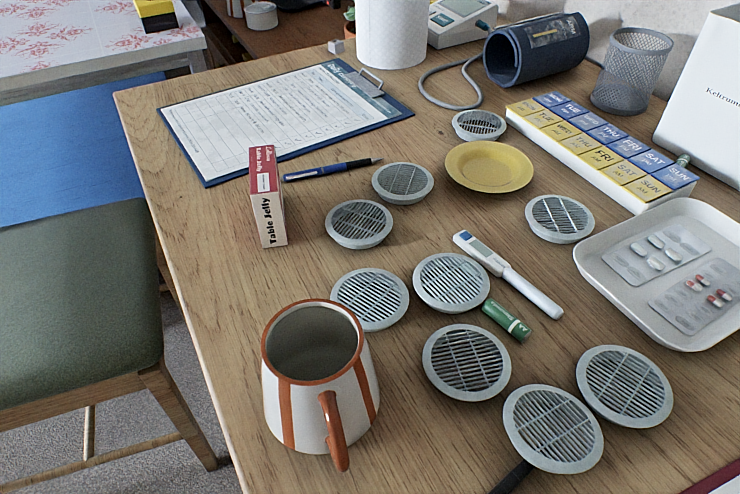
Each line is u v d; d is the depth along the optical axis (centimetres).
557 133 63.6
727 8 56.4
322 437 35.7
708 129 59.6
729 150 58.4
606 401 38.5
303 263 51.3
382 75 81.3
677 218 55.3
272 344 37.6
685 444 37.5
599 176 58.7
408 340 44.4
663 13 72.5
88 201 138.9
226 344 44.3
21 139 162.1
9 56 92.1
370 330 44.8
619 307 45.8
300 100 74.7
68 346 76.6
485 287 46.9
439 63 84.3
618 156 59.9
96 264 89.0
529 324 45.6
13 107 177.3
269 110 72.7
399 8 75.7
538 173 61.9
